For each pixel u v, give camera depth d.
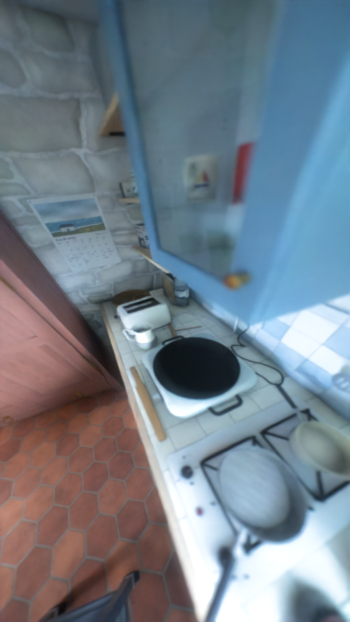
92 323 1.488
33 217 0.875
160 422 0.614
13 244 0.774
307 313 0.533
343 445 0.475
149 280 1.386
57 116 0.689
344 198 0.183
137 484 1.072
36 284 0.809
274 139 0.160
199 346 0.781
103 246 1.086
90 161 0.809
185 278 0.472
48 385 1.137
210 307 1.081
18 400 1.134
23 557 0.887
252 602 0.341
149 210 0.487
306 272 0.257
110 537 0.915
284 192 0.172
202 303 1.157
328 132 0.134
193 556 0.389
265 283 0.242
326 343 0.522
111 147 0.801
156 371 0.693
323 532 0.397
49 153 0.748
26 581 0.830
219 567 0.372
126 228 1.062
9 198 0.800
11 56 0.575
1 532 0.962
